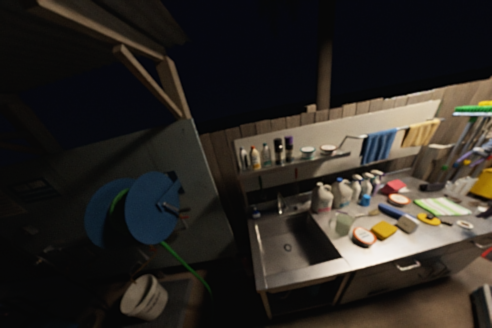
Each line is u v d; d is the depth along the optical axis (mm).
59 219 1014
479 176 1272
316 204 1050
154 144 808
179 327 1065
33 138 740
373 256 699
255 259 839
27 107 725
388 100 1042
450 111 1128
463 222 722
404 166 1379
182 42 685
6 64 445
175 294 1288
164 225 693
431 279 954
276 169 849
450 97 1068
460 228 711
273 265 1004
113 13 374
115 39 356
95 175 865
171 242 1235
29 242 1110
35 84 679
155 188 689
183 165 888
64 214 994
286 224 1191
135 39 442
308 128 931
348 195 1001
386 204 997
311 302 1020
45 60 483
